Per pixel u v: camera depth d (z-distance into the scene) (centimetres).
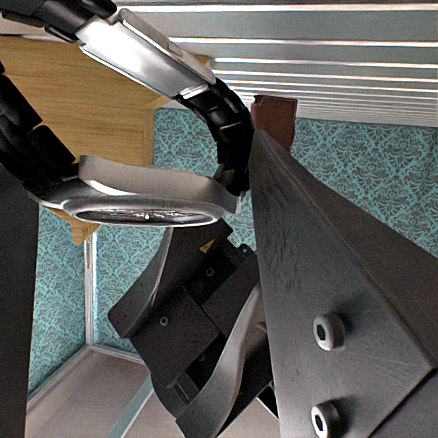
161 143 98.4
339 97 39.5
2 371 6.7
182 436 232.8
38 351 99.9
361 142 83.8
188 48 21.6
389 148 82.0
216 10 14.4
